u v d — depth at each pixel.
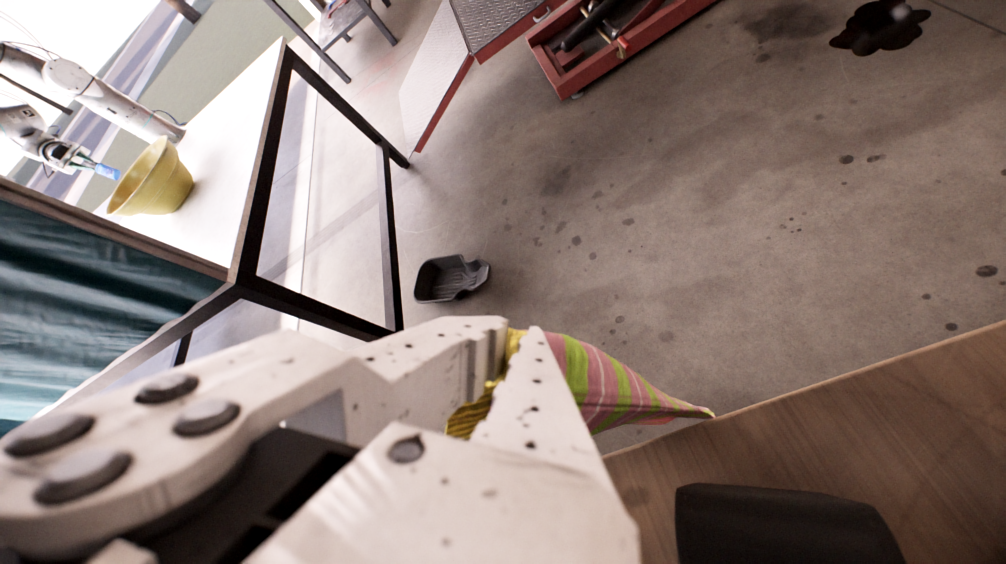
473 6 1.568
